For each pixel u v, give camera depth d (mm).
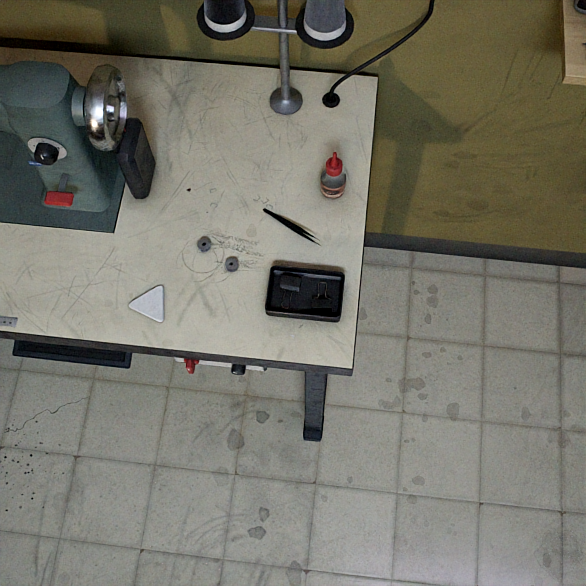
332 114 1346
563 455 1869
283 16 1150
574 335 1985
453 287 2041
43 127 1090
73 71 1391
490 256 2056
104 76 1062
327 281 1222
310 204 1280
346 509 1829
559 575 1765
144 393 1944
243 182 1297
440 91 1439
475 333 1991
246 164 1311
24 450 1893
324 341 1189
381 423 1906
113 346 1205
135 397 1940
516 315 2008
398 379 1948
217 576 1776
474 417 1908
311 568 1780
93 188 1241
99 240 1260
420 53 1348
